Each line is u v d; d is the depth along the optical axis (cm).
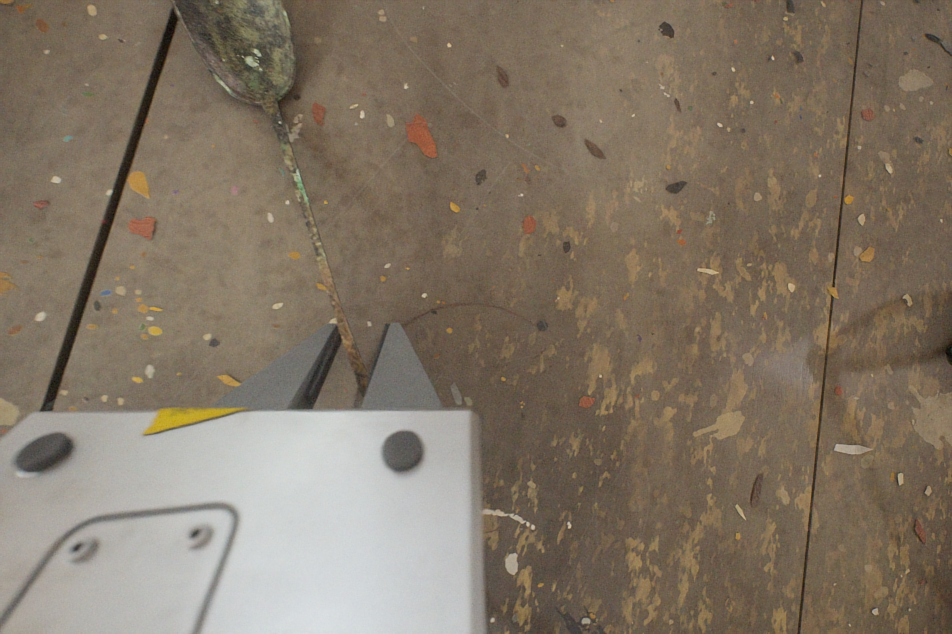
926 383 17.8
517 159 15.6
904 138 18.8
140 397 12.8
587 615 14.5
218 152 13.8
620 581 14.8
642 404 15.5
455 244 14.9
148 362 12.9
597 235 15.8
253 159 14.0
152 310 13.1
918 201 18.6
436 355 14.4
